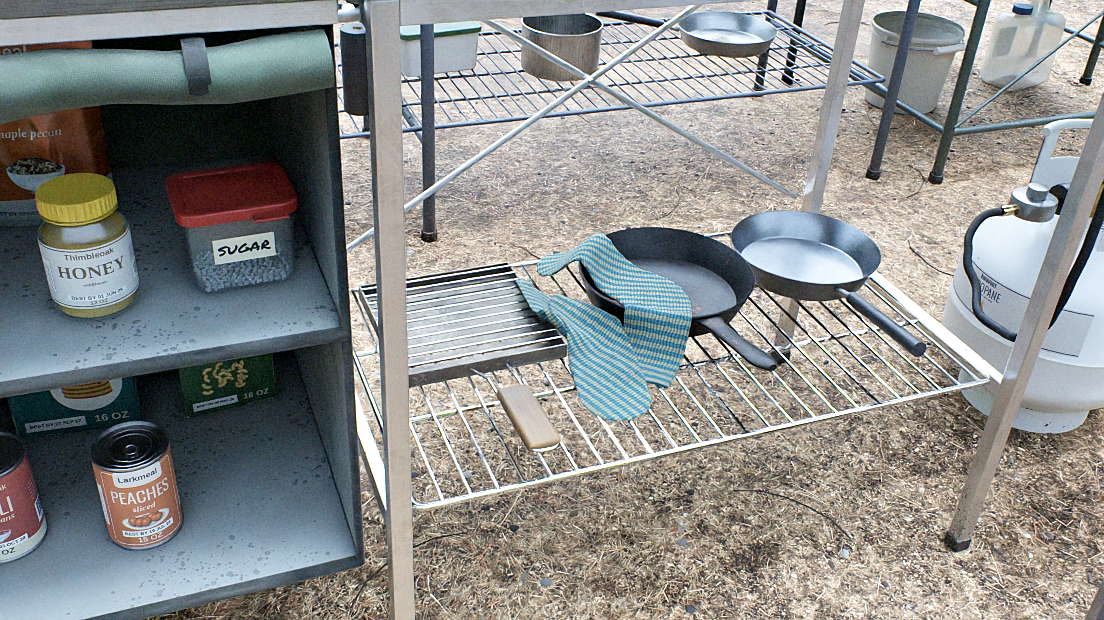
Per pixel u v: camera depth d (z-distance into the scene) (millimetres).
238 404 1313
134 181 1179
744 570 1411
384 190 851
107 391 1242
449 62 2223
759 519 1494
